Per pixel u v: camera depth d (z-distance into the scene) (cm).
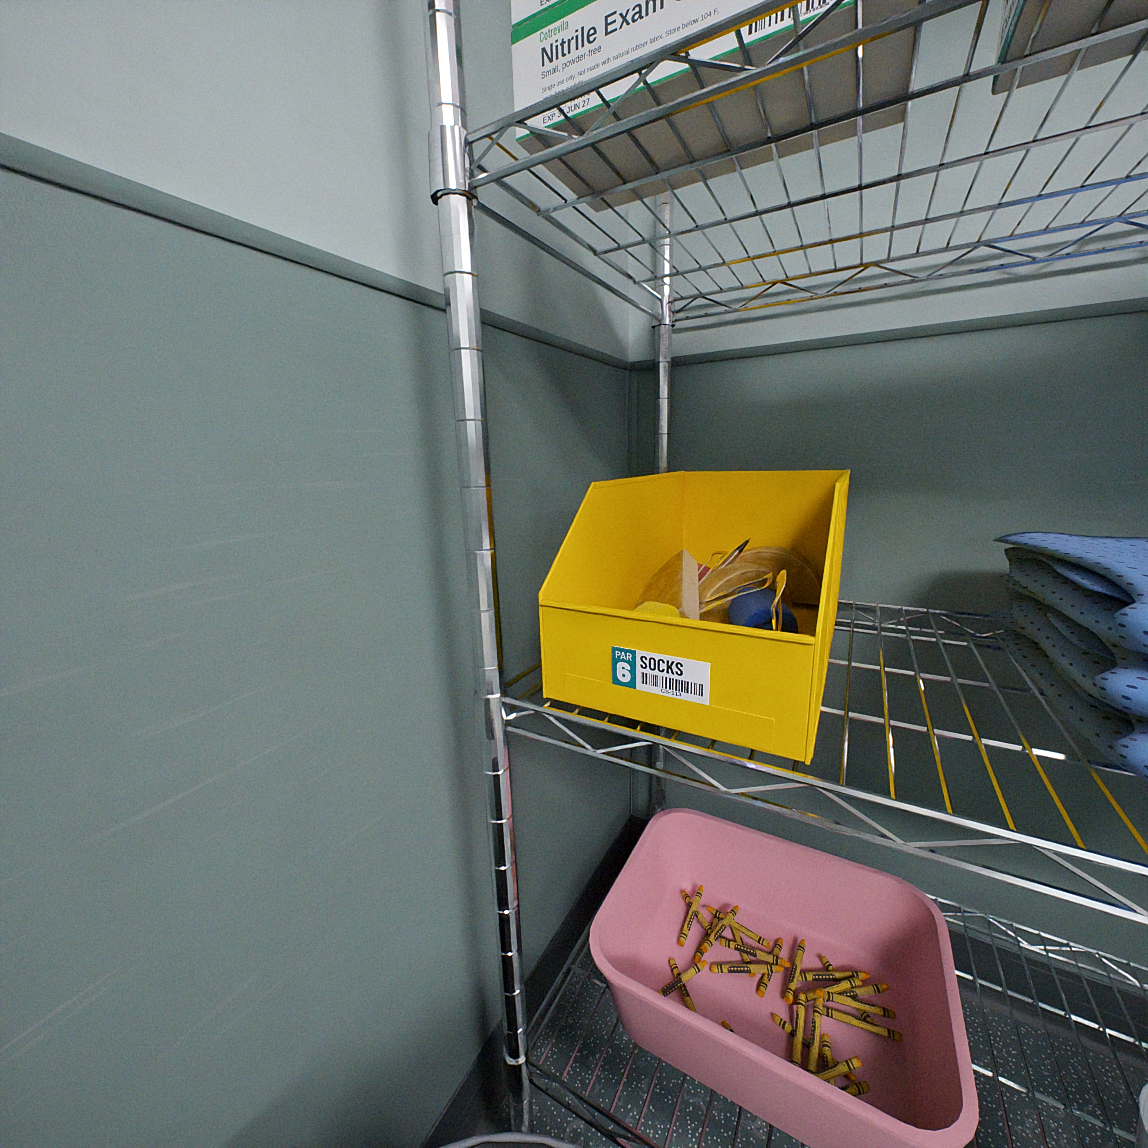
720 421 72.7
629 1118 59.7
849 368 63.6
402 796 44.2
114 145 24.2
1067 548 41.0
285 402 32.4
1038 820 63.7
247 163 29.3
